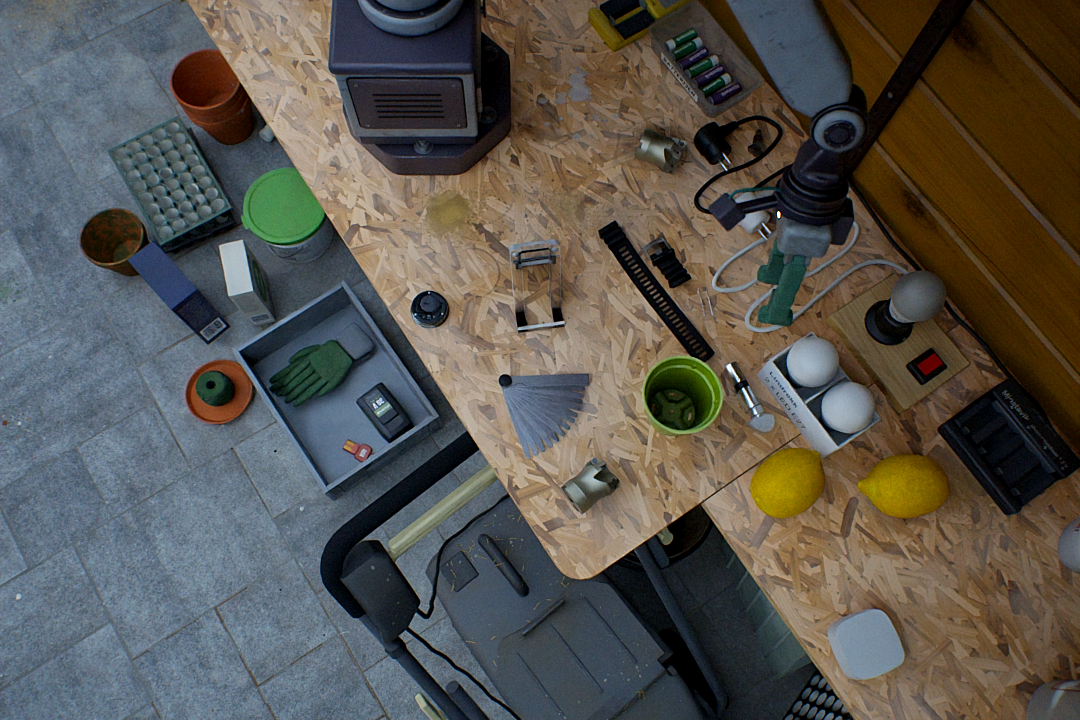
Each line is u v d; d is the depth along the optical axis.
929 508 1.002
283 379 2.044
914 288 0.994
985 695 0.998
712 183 1.183
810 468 0.998
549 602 1.630
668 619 1.945
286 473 2.016
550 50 1.238
